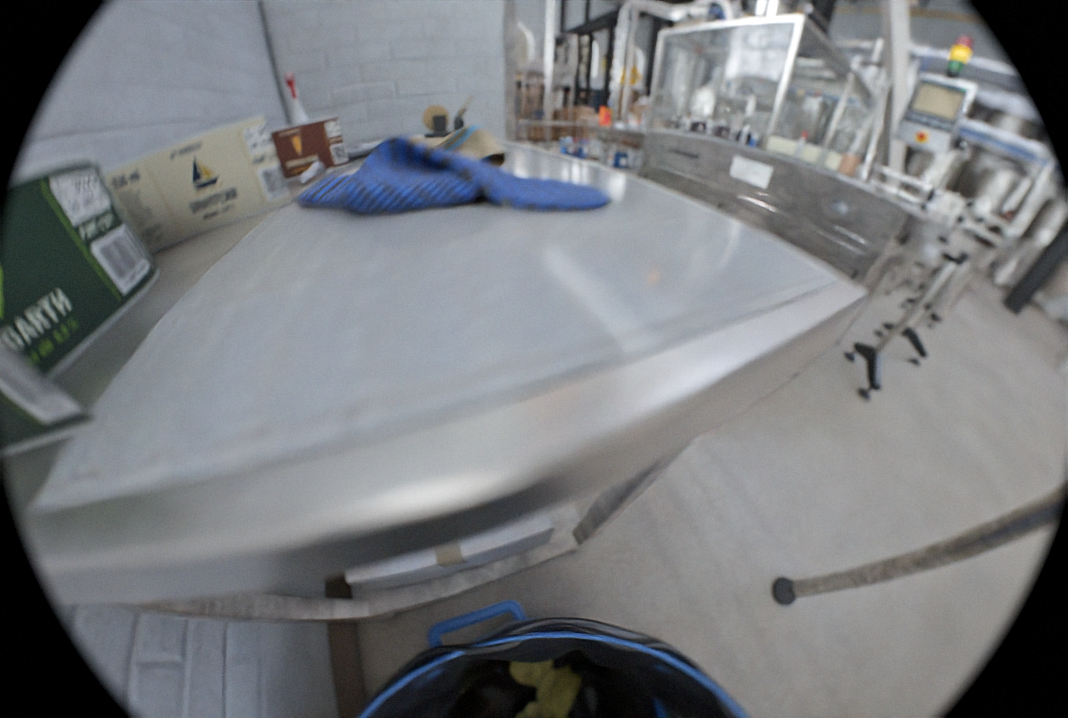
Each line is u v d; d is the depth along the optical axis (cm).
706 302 8.8
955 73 43.2
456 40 84.1
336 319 7.7
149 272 10.3
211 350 6.5
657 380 6.4
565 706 38.7
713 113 292.3
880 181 176.9
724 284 9.8
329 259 10.9
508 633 19.9
